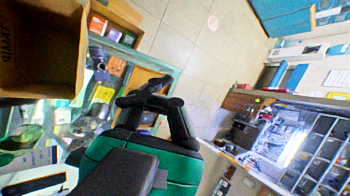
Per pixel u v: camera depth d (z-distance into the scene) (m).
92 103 0.395
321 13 1.935
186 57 1.702
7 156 0.241
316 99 1.615
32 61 0.298
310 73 2.691
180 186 0.071
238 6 1.927
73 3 0.183
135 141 0.082
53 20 0.262
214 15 1.722
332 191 2.105
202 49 1.816
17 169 0.367
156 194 0.064
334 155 2.150
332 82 2.412
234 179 1.221
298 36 2.880
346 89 2.266
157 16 1.300
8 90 0.207
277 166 2.713
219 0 1.680
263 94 2.107
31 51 0.286
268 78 3.297
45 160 0.400
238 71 2.599
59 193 0.455
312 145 2.406
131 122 0.106
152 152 0.076
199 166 0.080
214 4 1.657
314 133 2.282
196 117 2.324
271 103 2.010
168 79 0.150
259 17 2.287
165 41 1.447
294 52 2.730
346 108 1.473
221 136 3.255
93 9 0.781
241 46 2.349
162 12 1.314
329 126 2.305
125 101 0.110
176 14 1.409
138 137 0.087
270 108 2.388
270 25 2.362
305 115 2.588
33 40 0.296
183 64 1.715
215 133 2.997
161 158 0.074
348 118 2.038
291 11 1.986
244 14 2.072
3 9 0.189
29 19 0.266
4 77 0.208
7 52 0.209
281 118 2.878
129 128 0.103
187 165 0.074
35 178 0.406
